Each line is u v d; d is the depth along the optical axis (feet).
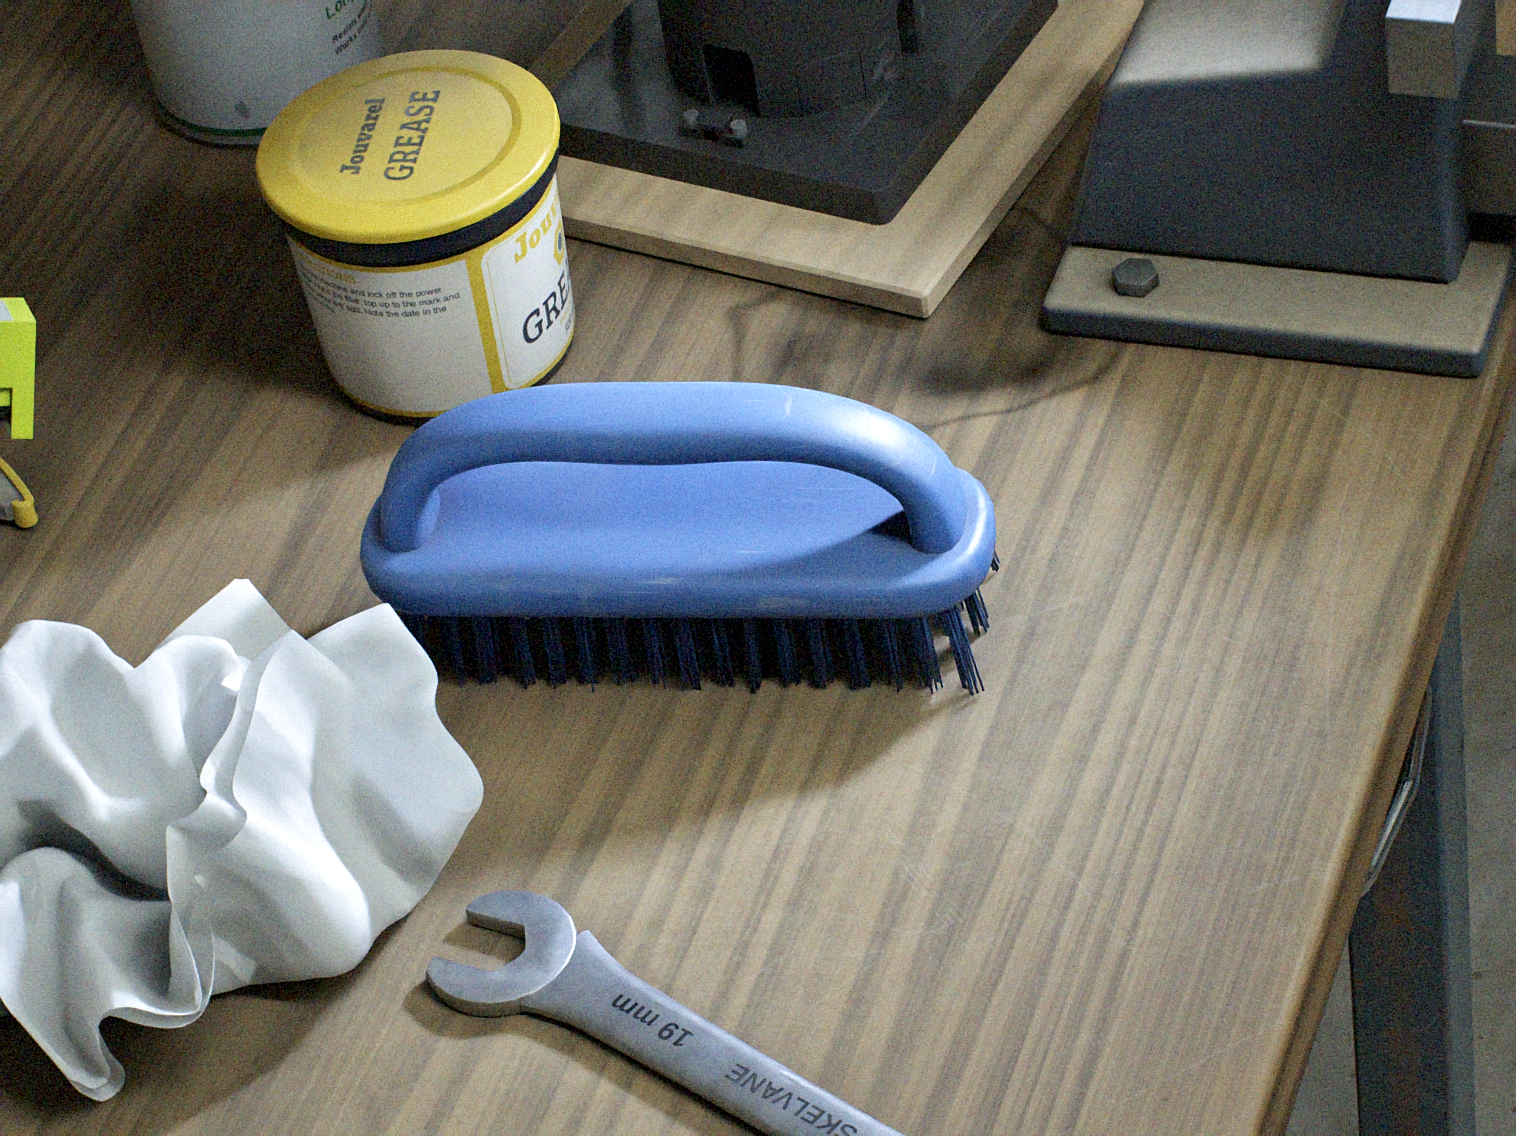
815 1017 4.196
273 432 4.958
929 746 4.450
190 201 5.307
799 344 4.950
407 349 4.842
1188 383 4.817
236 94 5.315
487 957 4.310
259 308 5.131
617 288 5.072
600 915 4.333
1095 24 5.269
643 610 4.476
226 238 5.241
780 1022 4.197
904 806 4.391
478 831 4.442
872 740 4.467
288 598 4.744
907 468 4.390
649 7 5.329
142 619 4.749
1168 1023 4.133
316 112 4.888
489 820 4.452
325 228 4.731
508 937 4.326
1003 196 5.053
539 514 4.557
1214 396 4.795
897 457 4.388
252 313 5.126
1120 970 4.190
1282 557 4.590
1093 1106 4.069
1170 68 4.753
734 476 4.562
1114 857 4.302
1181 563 4.603
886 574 4.420
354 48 5.358
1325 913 4.221
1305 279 4.851
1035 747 4.429
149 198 5.322
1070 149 5.157
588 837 4.415
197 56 5.289
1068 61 5.220
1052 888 4.282
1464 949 6.229
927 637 4.466
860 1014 4.192
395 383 4.884
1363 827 4.343
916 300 4.937
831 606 4.434
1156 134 4.794
